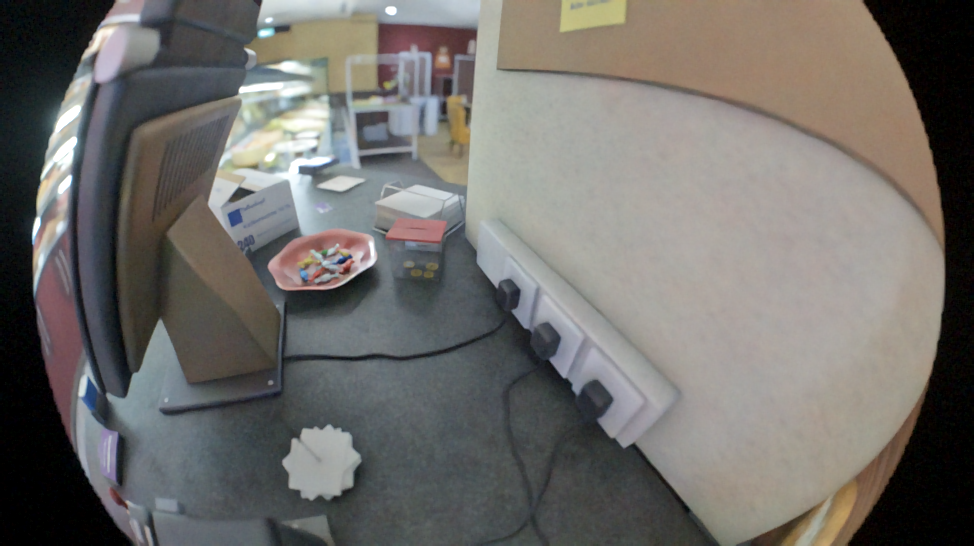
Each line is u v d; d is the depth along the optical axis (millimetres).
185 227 238
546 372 422
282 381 353
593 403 285
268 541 114
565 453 317
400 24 6740
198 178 266
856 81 65
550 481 287
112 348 125
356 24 5452
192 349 274
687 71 184
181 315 248
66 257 618
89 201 76
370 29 5670
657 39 196
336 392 356
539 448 322
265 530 120
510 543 227
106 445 124
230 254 323
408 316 495
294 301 490
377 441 310
